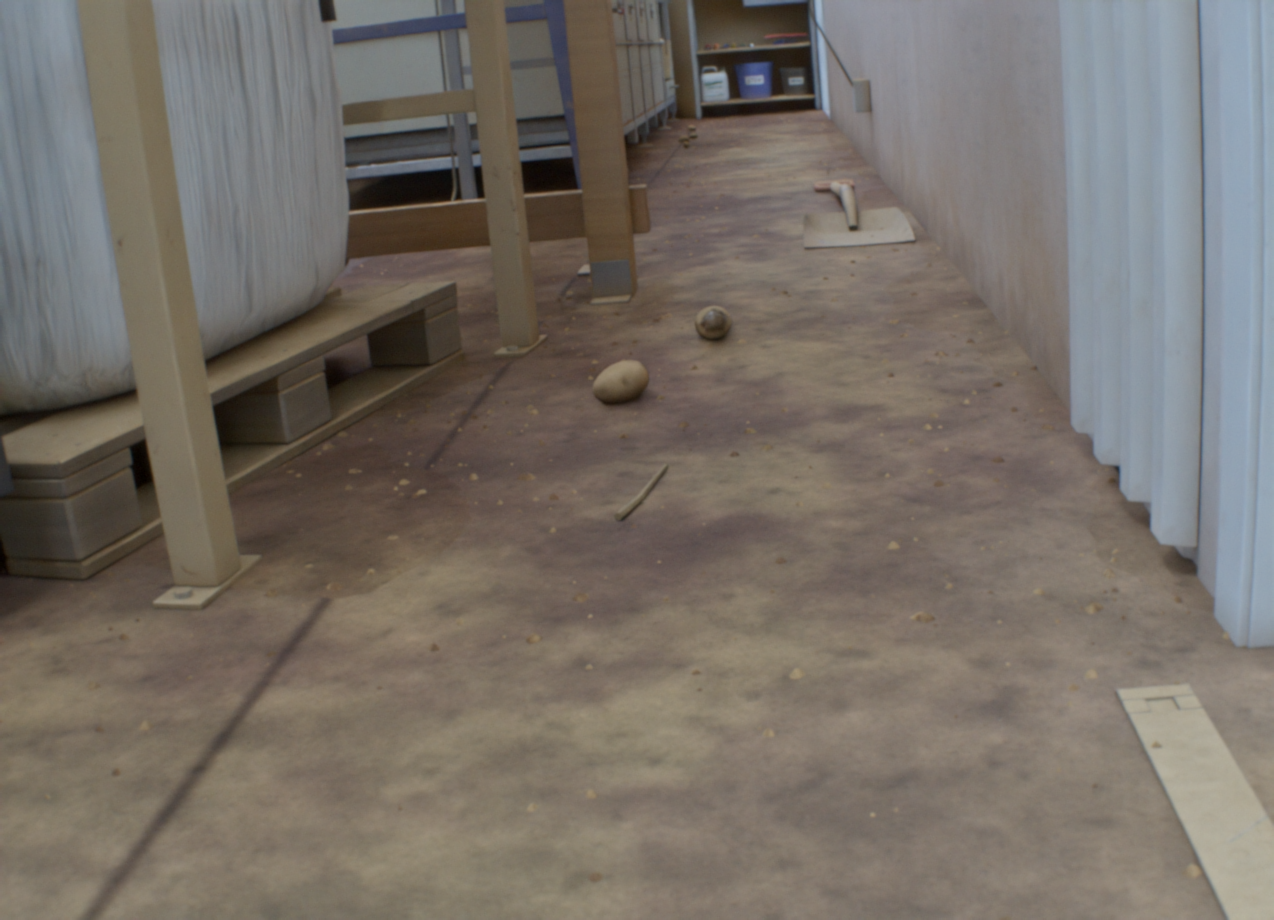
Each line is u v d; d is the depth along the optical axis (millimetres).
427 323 2302
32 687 1229
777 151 6240
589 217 2866
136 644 1312
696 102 9421
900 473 1611
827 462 1679
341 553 1510
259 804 996
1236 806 860
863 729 1031
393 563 1469
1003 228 2233
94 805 1007
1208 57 1083
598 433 1899
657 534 1489
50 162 1551
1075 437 1682
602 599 1327
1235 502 1074
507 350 2444
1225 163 1035
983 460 1629
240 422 1921
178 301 1360
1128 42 1231
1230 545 1093
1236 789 880
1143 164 1258
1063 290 1782
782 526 1477
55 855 938
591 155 2828
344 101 5121
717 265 3204
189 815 986
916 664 1127
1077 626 1163
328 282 2200
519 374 2295
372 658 1239
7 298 1574
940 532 1414
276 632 1316
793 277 2958
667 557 1420
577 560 1435
